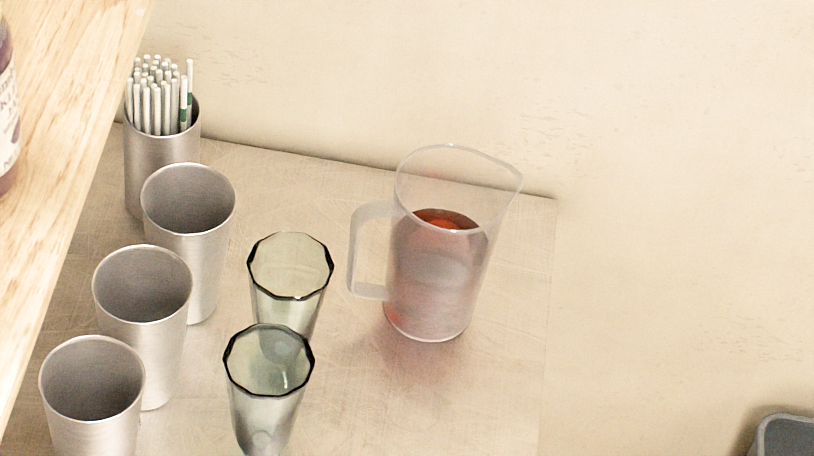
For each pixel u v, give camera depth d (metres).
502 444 1.711
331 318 1.795
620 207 1.965
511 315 1.828
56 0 1.221
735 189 1.916
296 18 1.804
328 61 1.847
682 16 1.730
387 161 1.958
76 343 1.530
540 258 1.889
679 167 1.901
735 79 1.787
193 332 1.761
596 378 2.227
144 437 1.665
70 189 1.099
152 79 1.722
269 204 1.895
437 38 1.799
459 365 1.773
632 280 2.063
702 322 2.108
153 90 1.720
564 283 2.085
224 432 1.681
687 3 1.716
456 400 1.742
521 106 1.860
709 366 2.175
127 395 1.574
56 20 1.207
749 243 1.983
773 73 1.774
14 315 1.025
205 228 1.751
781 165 1.877
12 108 1.038
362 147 1.945
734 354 2.149
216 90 1.905
